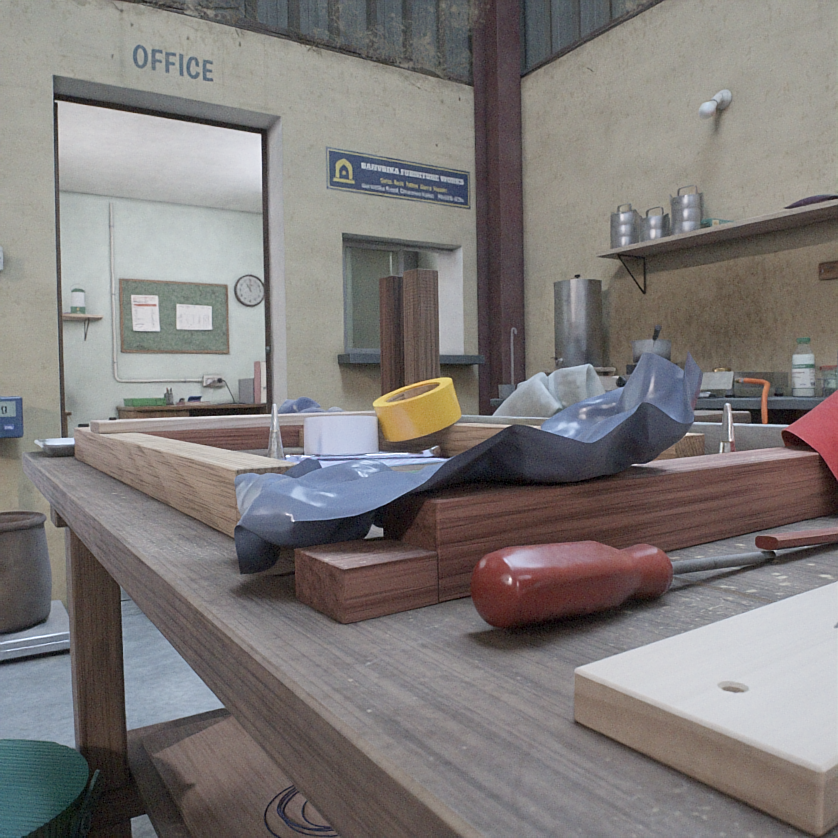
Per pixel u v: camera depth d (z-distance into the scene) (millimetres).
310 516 313
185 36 3063
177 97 3055
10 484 2748
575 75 3452
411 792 167
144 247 5993
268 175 3455
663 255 3063
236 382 6435
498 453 340
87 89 2941
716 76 2813
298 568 318
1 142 2706
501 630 275
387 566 296
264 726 249
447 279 3974
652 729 175
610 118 3279
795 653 203
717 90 2812
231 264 6391
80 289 5586
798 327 2576
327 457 950
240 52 3192
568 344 3195
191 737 1244
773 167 2631
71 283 5699
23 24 2734
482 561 264
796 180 2560
